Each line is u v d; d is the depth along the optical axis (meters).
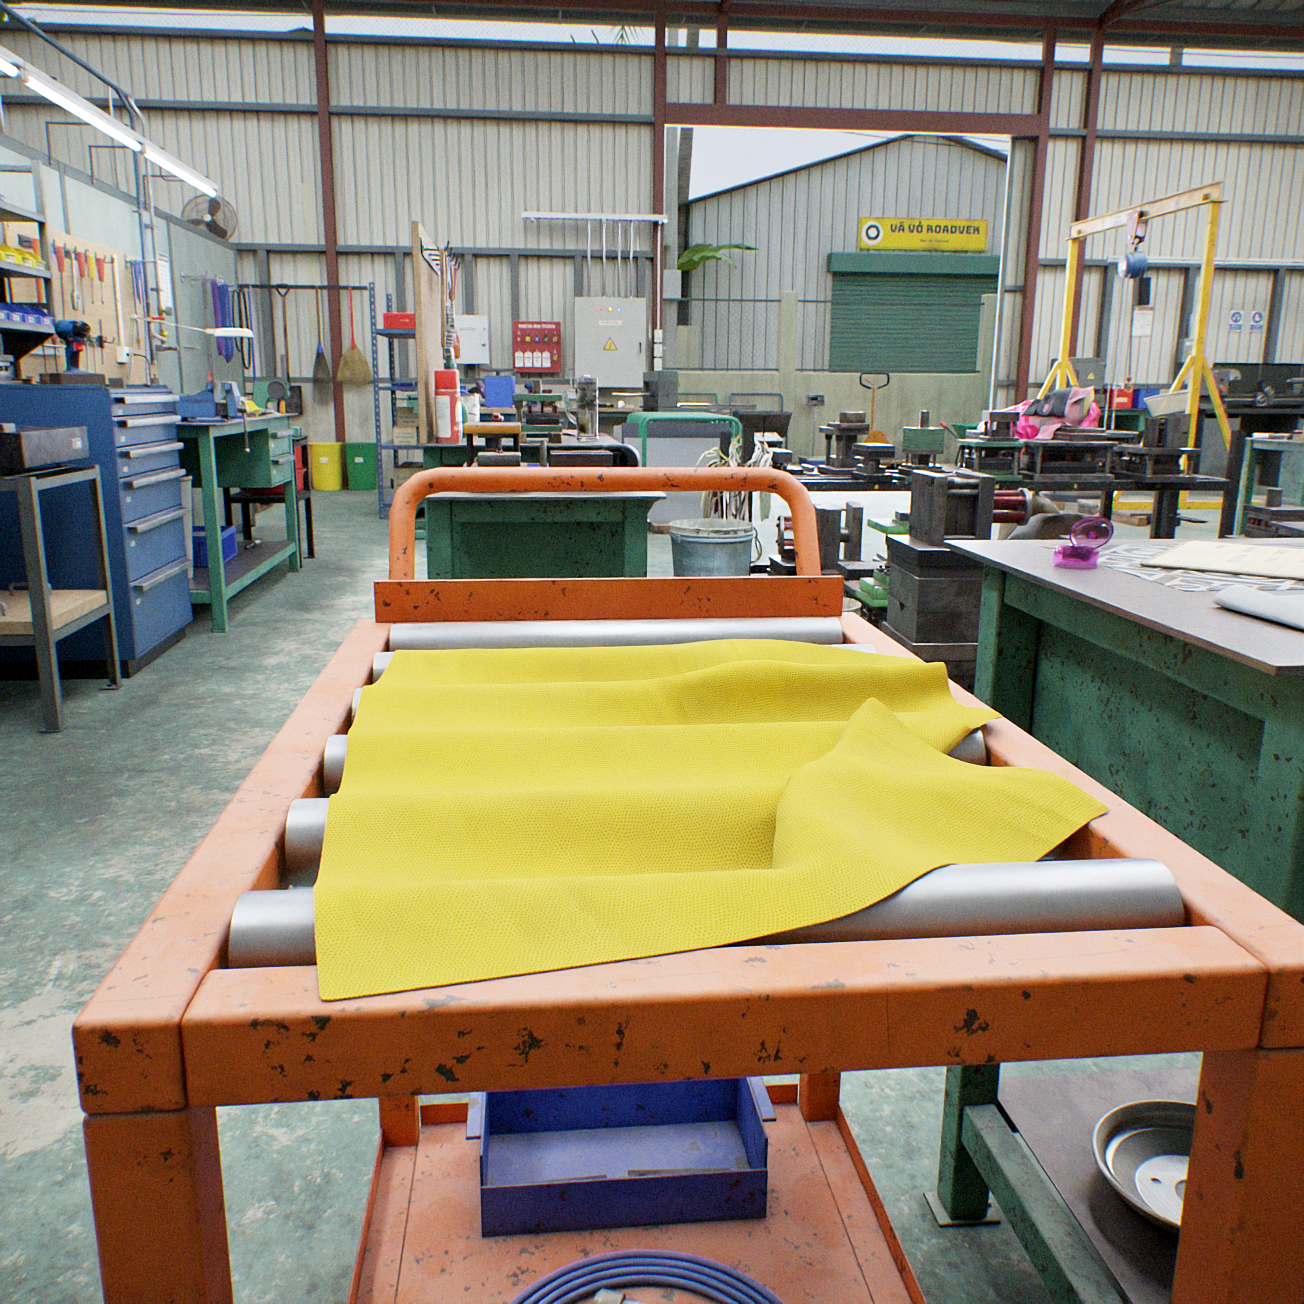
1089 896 0.527
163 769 3.072
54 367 4.744
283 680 4.000
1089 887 0.530
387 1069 0.441
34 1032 1.827
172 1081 0.433
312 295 11.166
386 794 0.627
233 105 10.625
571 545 2.564
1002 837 0.620
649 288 11.487
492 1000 0.443
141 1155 0.439
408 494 1.216
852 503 4.816
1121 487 5.477
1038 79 11.413
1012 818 0.630
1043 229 11.751
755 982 0.457
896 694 0.860
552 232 11.265
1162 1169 1.264
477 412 3.634
